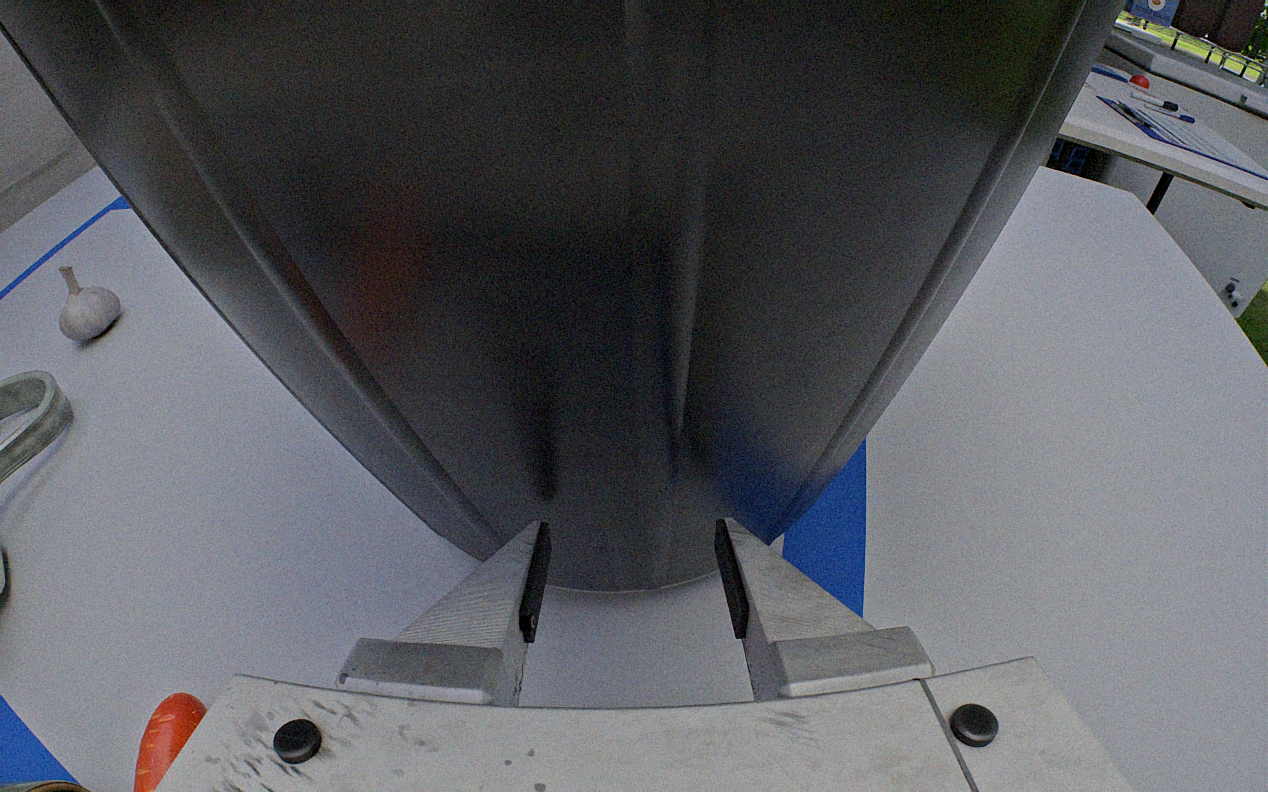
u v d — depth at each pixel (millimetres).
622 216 58
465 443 101
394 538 240
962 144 61
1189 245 1374
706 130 50
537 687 196
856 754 53
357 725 55
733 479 125
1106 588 206
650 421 94
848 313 84
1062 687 179
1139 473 249
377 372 85
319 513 248
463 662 75
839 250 70
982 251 99
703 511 137
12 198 790
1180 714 160
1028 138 69
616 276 66
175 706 153
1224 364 310
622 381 84
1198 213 1287
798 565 229
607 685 197
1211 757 144
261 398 304
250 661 195
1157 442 263
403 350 78
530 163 51
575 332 74
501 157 50
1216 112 1052
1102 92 855
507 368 80
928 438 273
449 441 102
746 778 51
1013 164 73
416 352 78
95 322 344
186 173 53
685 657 204
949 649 198
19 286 459
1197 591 197
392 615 214
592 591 209
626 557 159
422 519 193
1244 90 967
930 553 229
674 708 61
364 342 78
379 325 73
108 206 593
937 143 59
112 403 305
